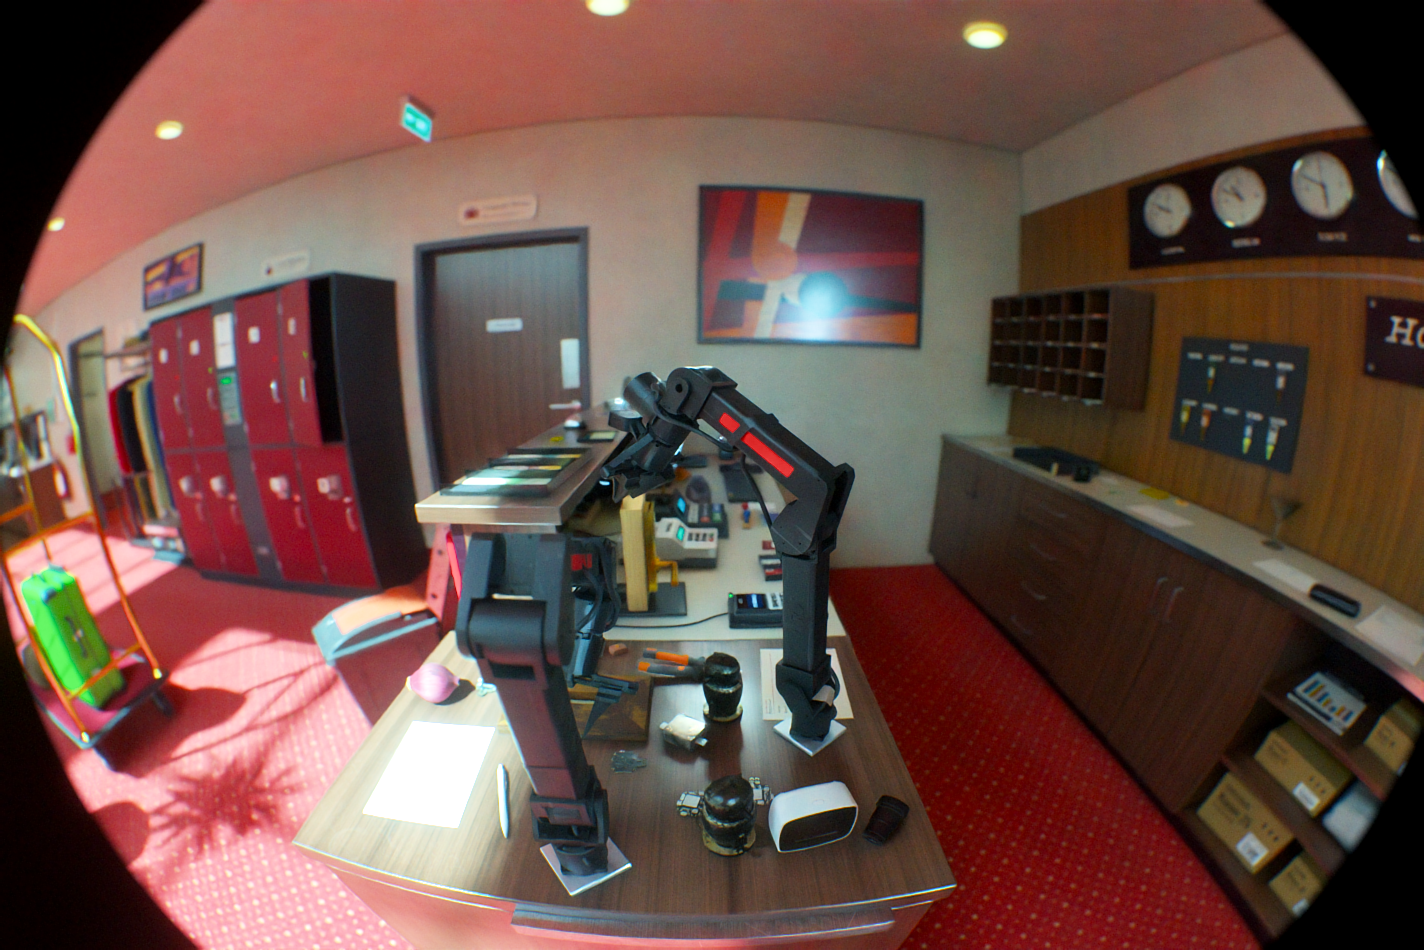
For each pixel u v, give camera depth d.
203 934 0.372
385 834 0.446
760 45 1.483
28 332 1.783
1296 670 0.773
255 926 0.515
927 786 1.317
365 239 2.221
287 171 1.925
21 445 0.736
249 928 0.496
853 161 2.269
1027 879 0.913
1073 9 0.903
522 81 1.643
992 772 1.338
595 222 2.311
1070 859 0.941
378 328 2.217
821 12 1.230
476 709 0.725
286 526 2.141
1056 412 2.274
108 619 1.499
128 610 0.987
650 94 1.904
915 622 2.319
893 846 0.493
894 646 2.123
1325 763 0.546
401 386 2.493
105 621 1.469
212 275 2.139
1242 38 0.612
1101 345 1.631
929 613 2.398
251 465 2.026
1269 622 0.772
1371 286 0.588
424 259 2.316
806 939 0.403
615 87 1.808
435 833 0.469
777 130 2.204
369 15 0.899
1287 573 0.823
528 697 0.370
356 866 0.385
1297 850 0.542
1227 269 1.140
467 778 0.575
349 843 0.413
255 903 0.587
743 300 2.464
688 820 0.546
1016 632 1.952
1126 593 1.321
